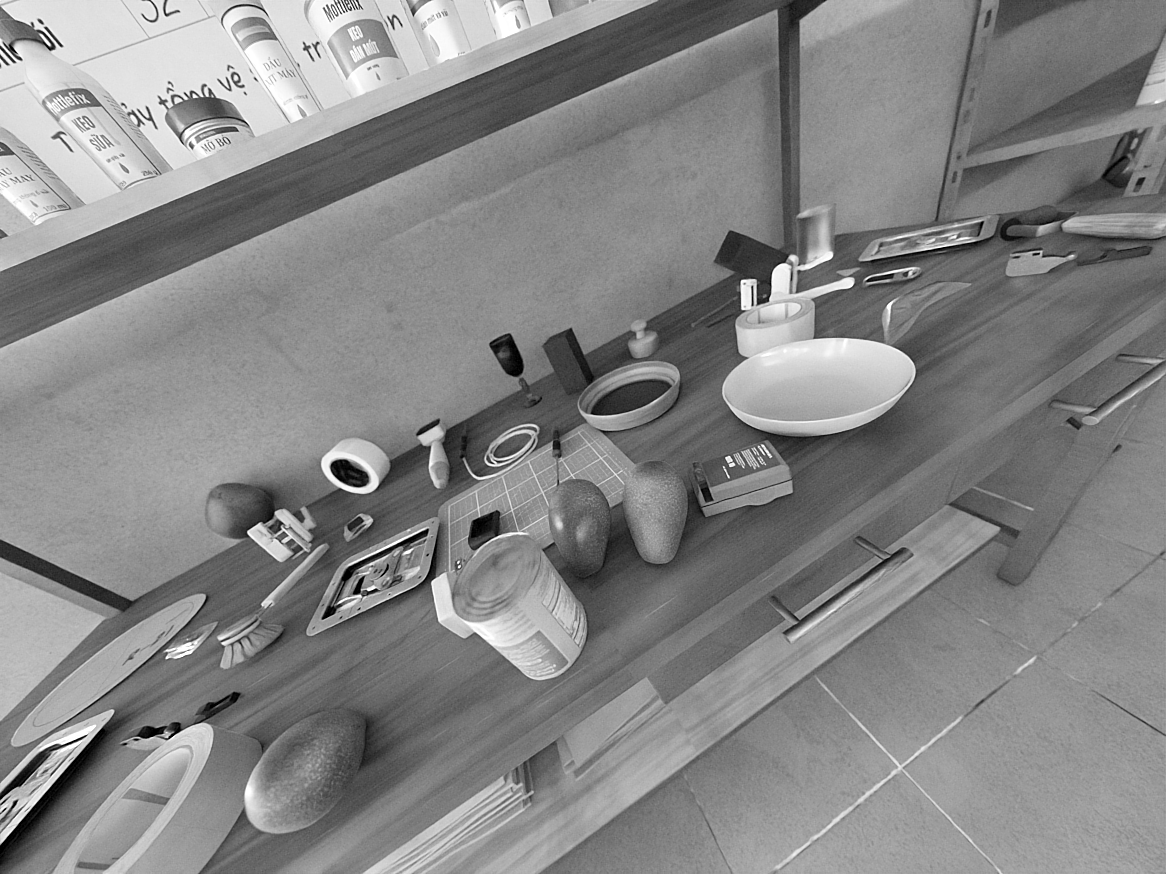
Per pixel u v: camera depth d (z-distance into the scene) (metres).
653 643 0.267
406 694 0.315
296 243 0.617
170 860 0.250
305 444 0.761
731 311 0.718
